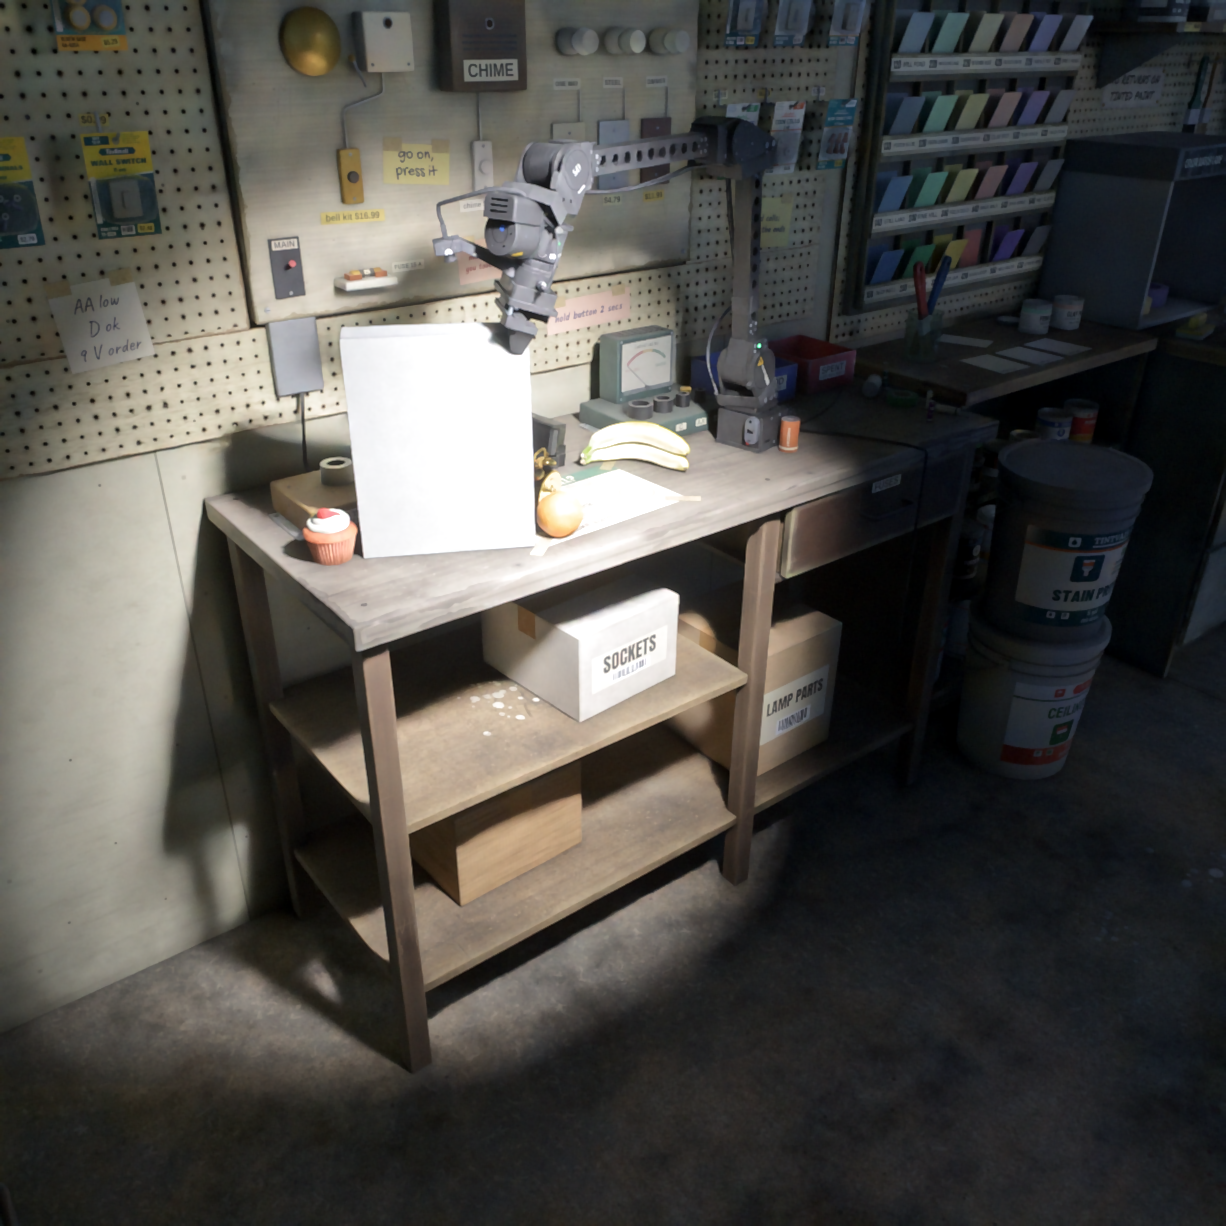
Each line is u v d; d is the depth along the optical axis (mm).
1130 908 2223
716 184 2164
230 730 1977
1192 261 3045
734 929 2164
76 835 1869
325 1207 1650
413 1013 1799
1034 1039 1933
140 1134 1756
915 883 2283
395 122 1700
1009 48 2480
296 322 1729
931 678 2445
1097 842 2402
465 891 1949
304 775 2118
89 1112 1791
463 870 1925
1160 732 2780
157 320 1612
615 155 1521
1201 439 2737
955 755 2686
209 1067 1870
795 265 2388
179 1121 1777
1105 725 2806
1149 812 2496
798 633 2245
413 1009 1795
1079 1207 1659
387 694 1509
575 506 1620
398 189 1744
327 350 1794
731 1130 1770
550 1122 1781
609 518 1710
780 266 2361
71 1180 1686
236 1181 1686
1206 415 2710
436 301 1884
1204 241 3005
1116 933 2161
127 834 1929
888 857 2354
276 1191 1672
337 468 1681
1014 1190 1682
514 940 1905
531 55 1797
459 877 1926
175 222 1575
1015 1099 1825
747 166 1682
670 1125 1777
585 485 1832
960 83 2457
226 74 1526
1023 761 2574
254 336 1710
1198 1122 1789
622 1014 1976
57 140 1447
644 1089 1837
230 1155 1725
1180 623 2930
